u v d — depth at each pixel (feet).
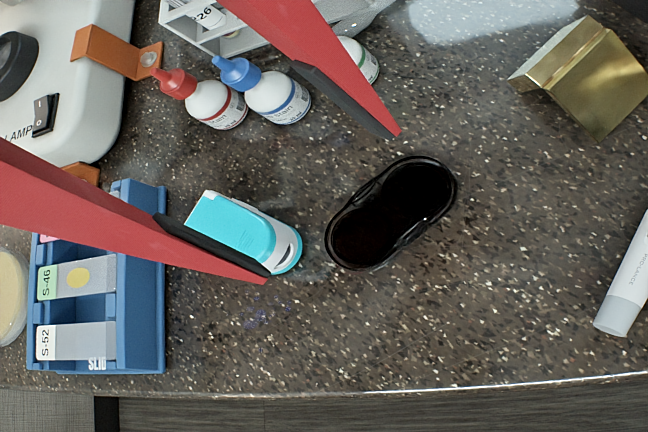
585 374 0.847
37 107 1.336
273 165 1.211
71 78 1.340
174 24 1.226
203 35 1.277
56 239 1.307
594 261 0.887
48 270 1.291
